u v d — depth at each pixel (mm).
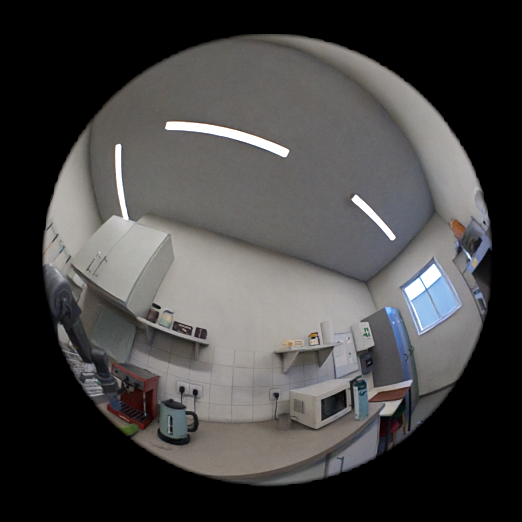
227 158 914
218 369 645
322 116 601
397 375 618
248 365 742
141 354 446
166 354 549
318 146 819
